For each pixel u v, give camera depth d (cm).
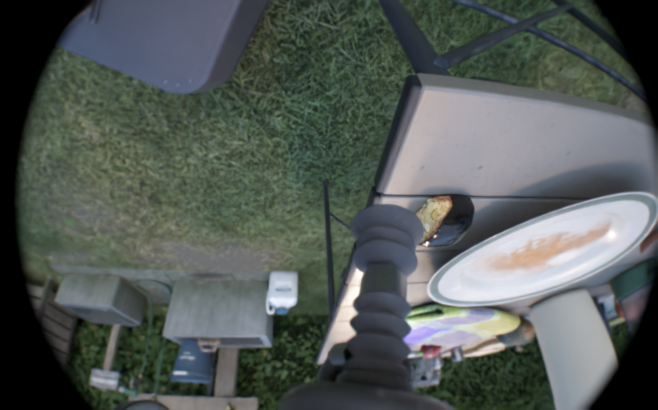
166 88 55.0
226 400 190.3
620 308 41.6
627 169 16.4
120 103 82.3
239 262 179.8
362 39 75.2
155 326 244.3
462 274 26.2
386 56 79.5
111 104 82.7
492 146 14.2
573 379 33.2
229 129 96.1
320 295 242.2
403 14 26.3
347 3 67.4
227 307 190.3
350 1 67.1
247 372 231.9
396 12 27.0
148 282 199.0
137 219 134.9
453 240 16.7
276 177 117.8
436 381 172.5
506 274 29.0
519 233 18.8
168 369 219.6
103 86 77.8
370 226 9.1
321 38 74.2
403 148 13.9
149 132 93.5
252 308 192.0
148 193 119.1
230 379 200.9
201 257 171.2
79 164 101.0
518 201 18.6
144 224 138.3
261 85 82.2
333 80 84.7
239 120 91.6
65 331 198.9
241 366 235.2
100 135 91.5
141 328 237.0
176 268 182.2
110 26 43.3
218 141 100.2
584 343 34.3
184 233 148.1
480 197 18.1
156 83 53.8
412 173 15.5
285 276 191.6
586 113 12.6
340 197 130.2
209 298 192.4
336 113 94.4
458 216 16.2
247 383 223.9
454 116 12.5
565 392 33.7
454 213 16.3
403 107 12.3
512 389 239.4
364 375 5.6
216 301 191.8
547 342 38.9
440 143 13.8
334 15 69.6
